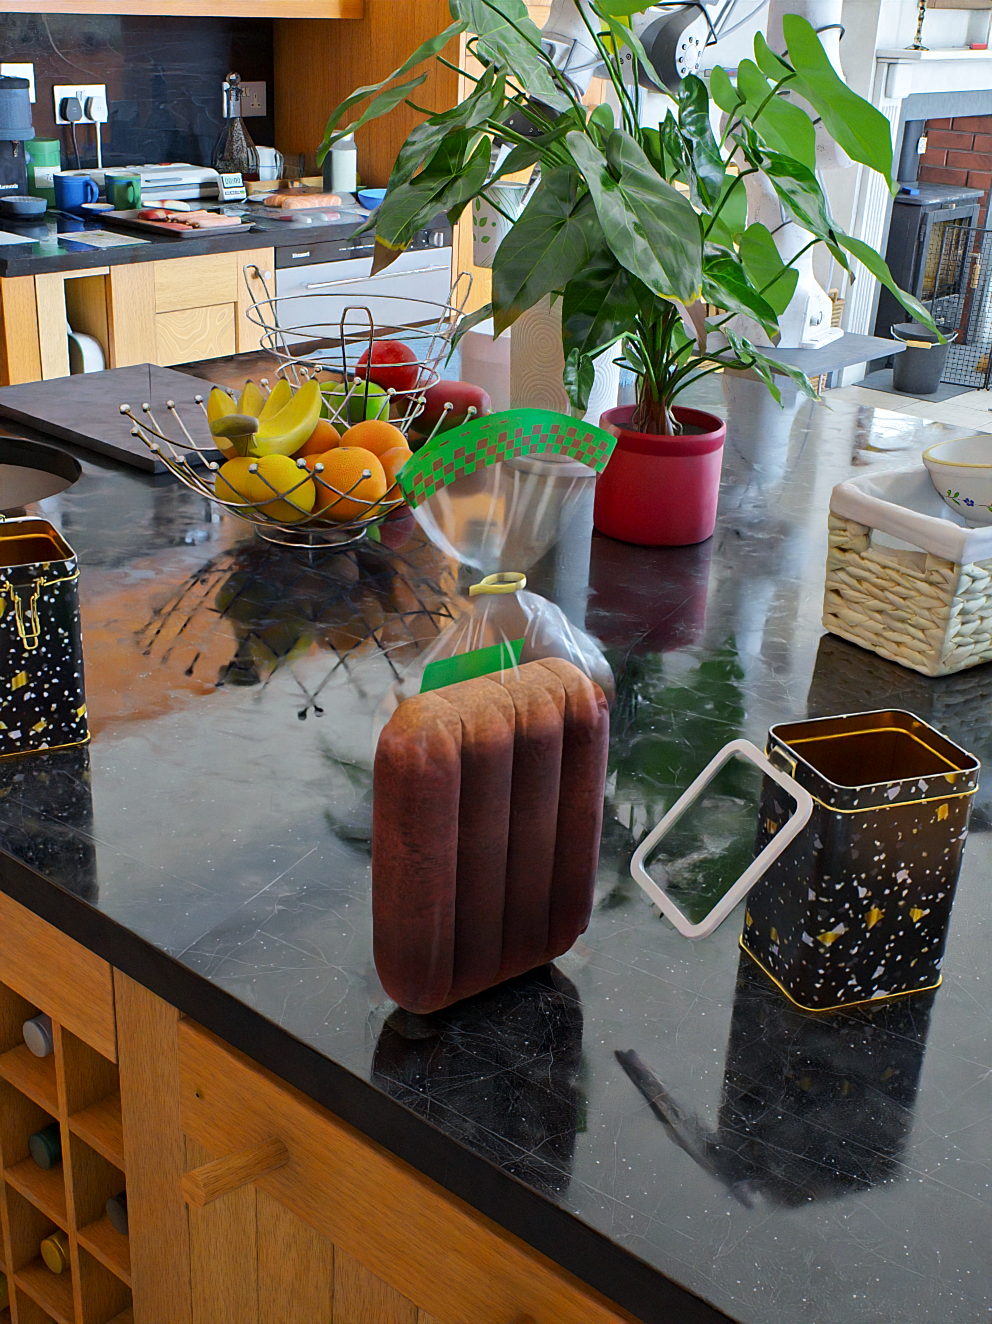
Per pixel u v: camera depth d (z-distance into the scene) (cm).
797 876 91.5
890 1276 74.2
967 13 626.5
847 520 142.3
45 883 102.9
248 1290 107.3
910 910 92.2
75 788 113.8
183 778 115.9
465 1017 90.9
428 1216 87.6
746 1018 92.1
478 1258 85.6
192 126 410.5
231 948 96.2
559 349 184.7
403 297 198.4
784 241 252.8
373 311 386.1
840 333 268.3
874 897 90.7
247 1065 96.3
